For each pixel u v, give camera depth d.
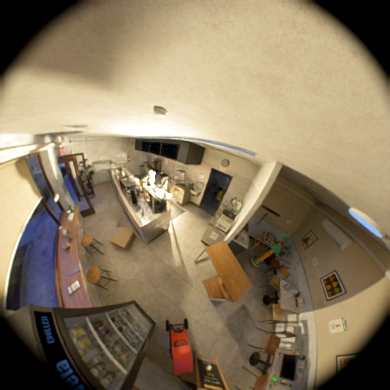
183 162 2.537
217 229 1.980
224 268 1.091
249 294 1.164
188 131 1.022
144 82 0.154
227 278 0.943
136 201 2.012
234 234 1.513
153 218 1.780
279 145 0.402
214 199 5.286
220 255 1.303
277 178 1.923
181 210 3.616
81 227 1.196
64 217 0.736
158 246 2.005
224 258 1.258
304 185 0.966
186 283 1.369
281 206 2.027
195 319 0.720
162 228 2.241
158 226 2.023
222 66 0.082
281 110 0.143
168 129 1.078
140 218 1.657
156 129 1.152
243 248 1.649
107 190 3.203
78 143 1.508
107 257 1.204
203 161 3.230
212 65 0.086
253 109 0.222
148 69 0.095
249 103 0.198
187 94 0.246
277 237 2.274
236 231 1.469
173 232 2.558
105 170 3.419
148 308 0.731
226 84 0.146
